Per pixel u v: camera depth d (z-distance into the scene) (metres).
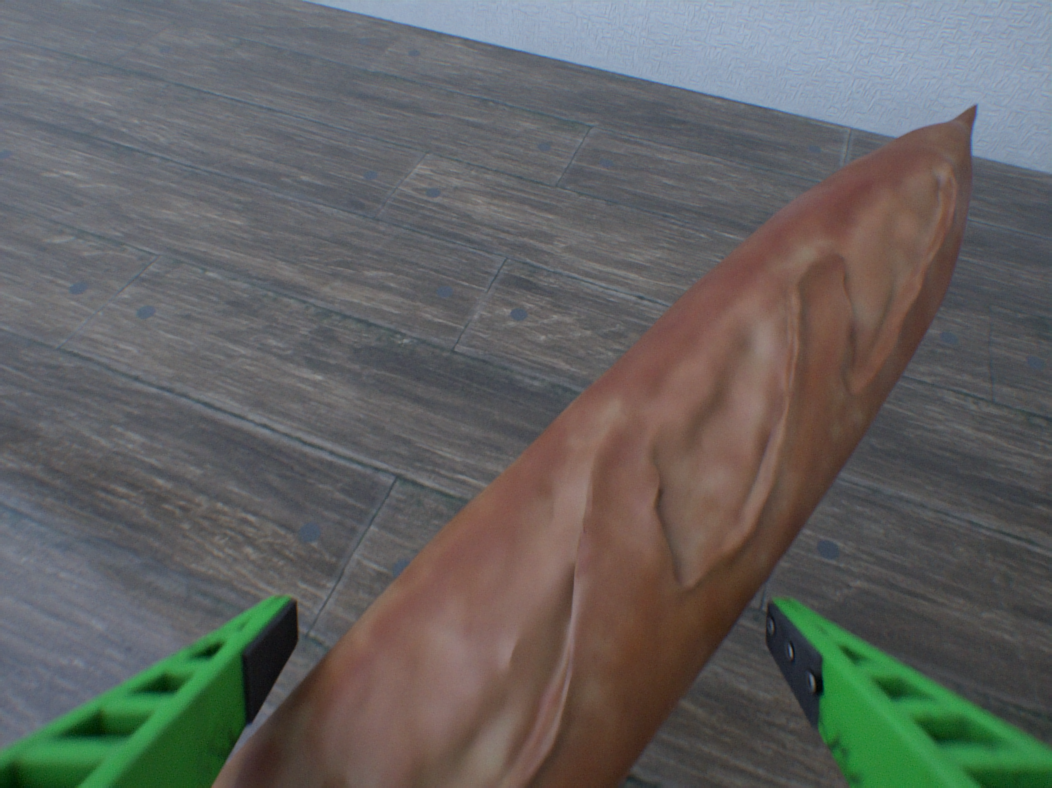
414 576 0.124
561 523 0.124
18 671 0.204
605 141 0.384
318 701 0.112
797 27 0.473
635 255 0.327
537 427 0.265
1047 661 0.218
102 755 0.079
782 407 0.134
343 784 0.102
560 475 0.130
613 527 0.120
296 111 0.390
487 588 0.117
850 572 0.233
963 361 0.294
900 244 0.155
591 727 0.109
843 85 0.490
